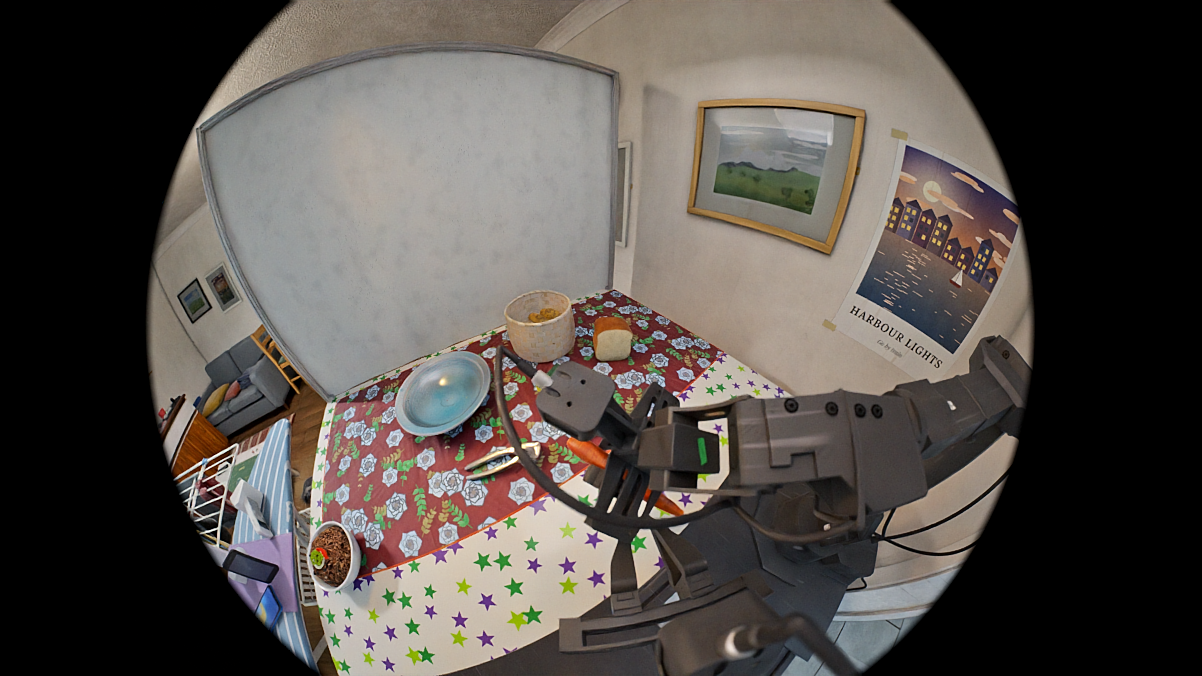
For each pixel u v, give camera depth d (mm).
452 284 666
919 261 208
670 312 1044
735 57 331
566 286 973
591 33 585
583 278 1002
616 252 1192
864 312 380
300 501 587
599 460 244
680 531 309
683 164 682
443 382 589
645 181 849
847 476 52
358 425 449
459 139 456
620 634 151
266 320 276
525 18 510
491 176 568
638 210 952
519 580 241
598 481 175
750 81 353
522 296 749
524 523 330
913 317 252
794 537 56
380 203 415
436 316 682
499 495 371
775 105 339
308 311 384
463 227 602
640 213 950
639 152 799
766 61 279
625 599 89
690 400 565
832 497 66
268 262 249
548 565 269
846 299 419
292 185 225
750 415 94
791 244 511
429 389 559
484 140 495
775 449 77
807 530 180
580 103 571
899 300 282
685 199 746
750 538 244
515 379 637
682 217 792
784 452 74
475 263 685
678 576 116
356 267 448
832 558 142
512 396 586
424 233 537
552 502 368
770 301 634
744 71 344
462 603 188
